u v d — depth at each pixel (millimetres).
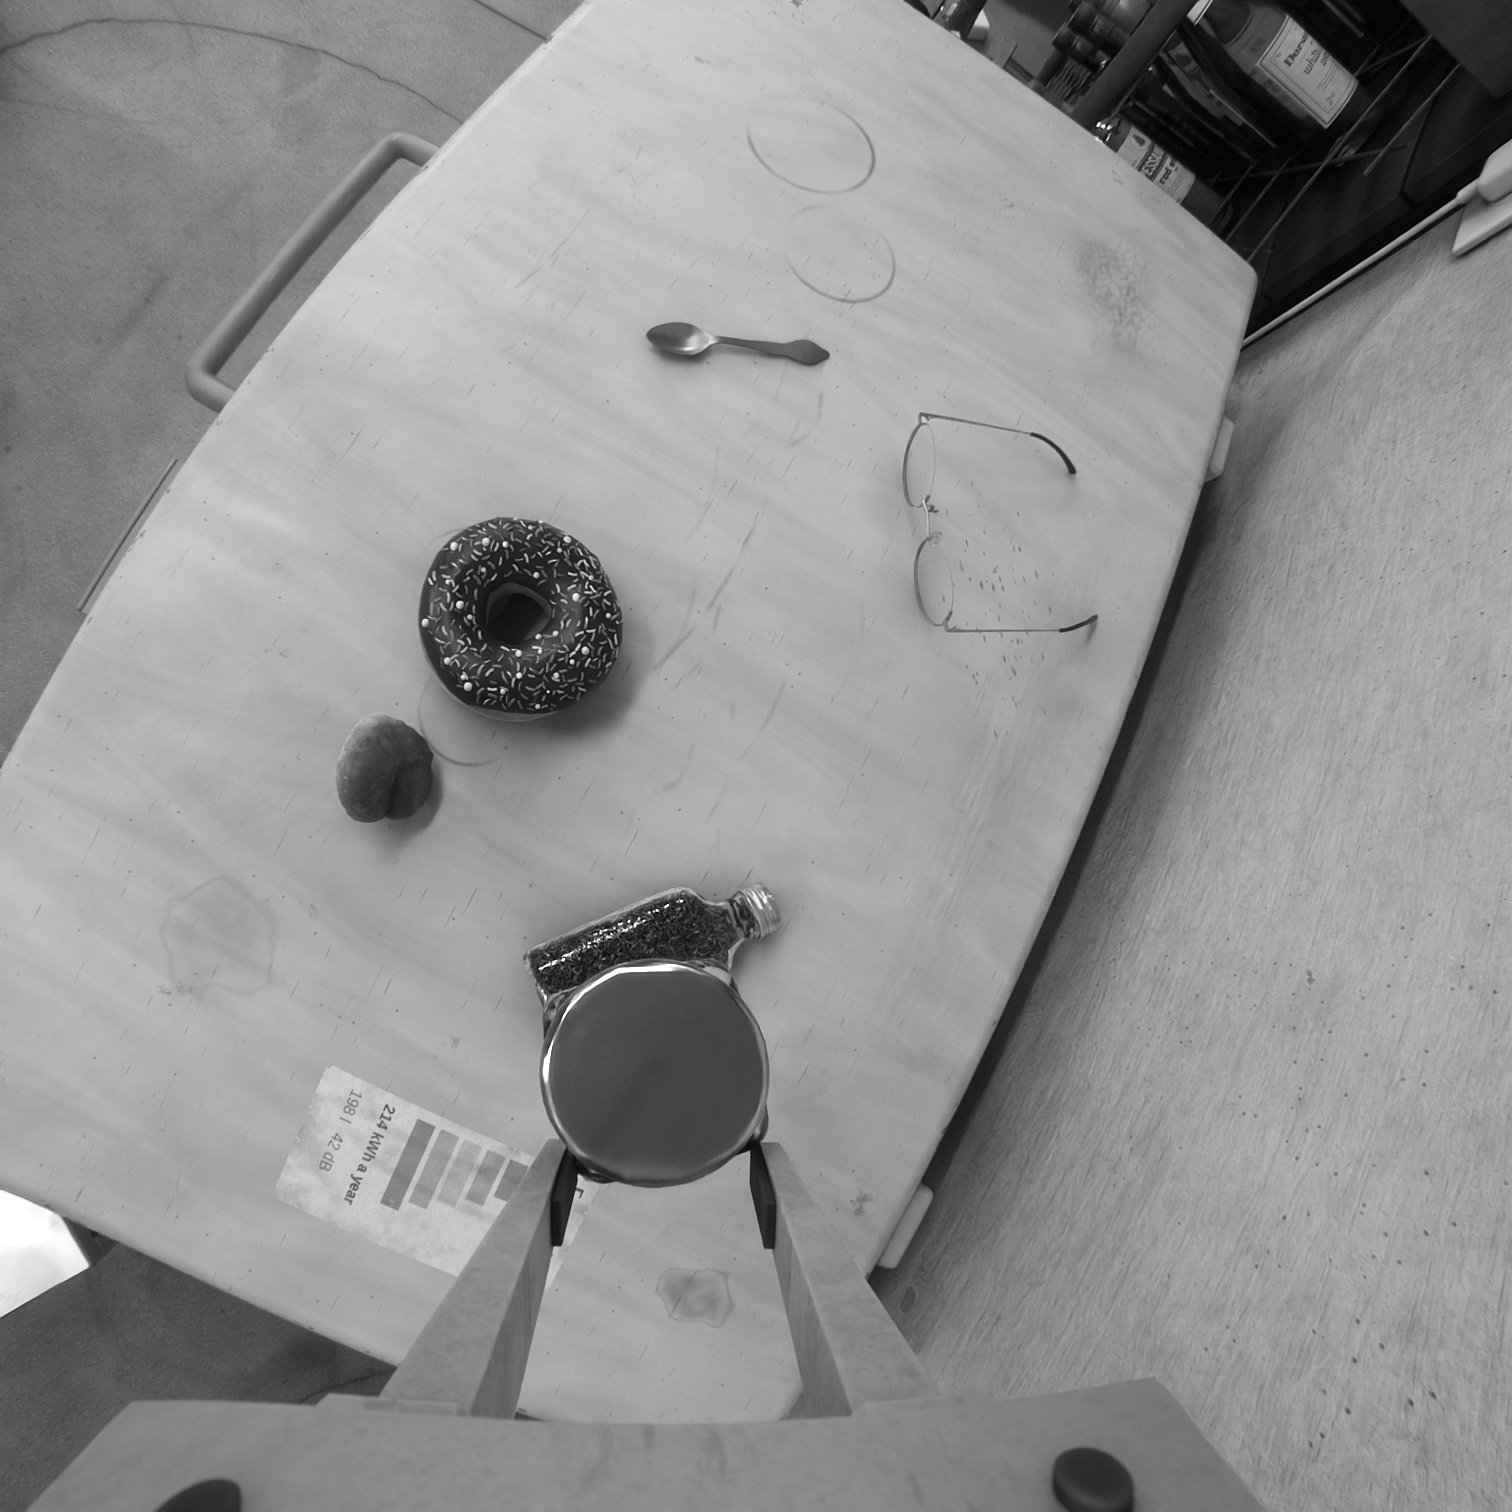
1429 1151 310
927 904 503
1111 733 549
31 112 1155
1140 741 699
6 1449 1006
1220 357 614
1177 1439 57
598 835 458
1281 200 783
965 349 546
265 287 452
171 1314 1068
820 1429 61
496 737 449
